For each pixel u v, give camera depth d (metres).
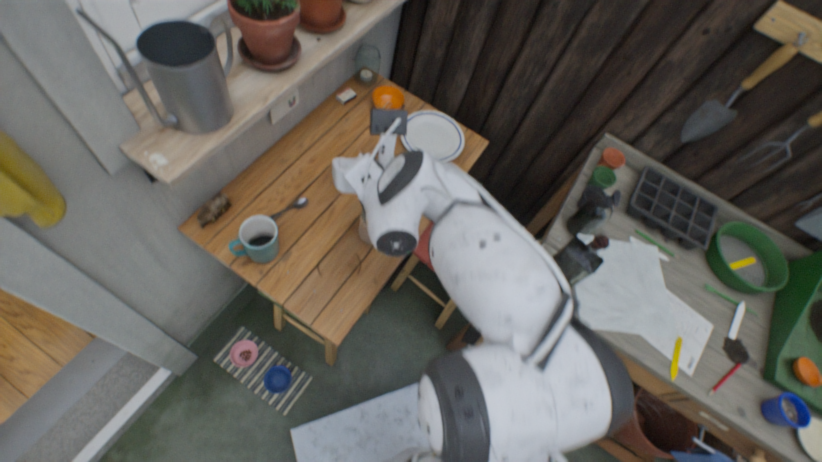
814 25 0.819
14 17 0.484
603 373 0.396
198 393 1.494
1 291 1.543
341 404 1.556
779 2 0.830
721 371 0.999
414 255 1.500
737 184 1.147
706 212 1.201
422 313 1.776
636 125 1.186
